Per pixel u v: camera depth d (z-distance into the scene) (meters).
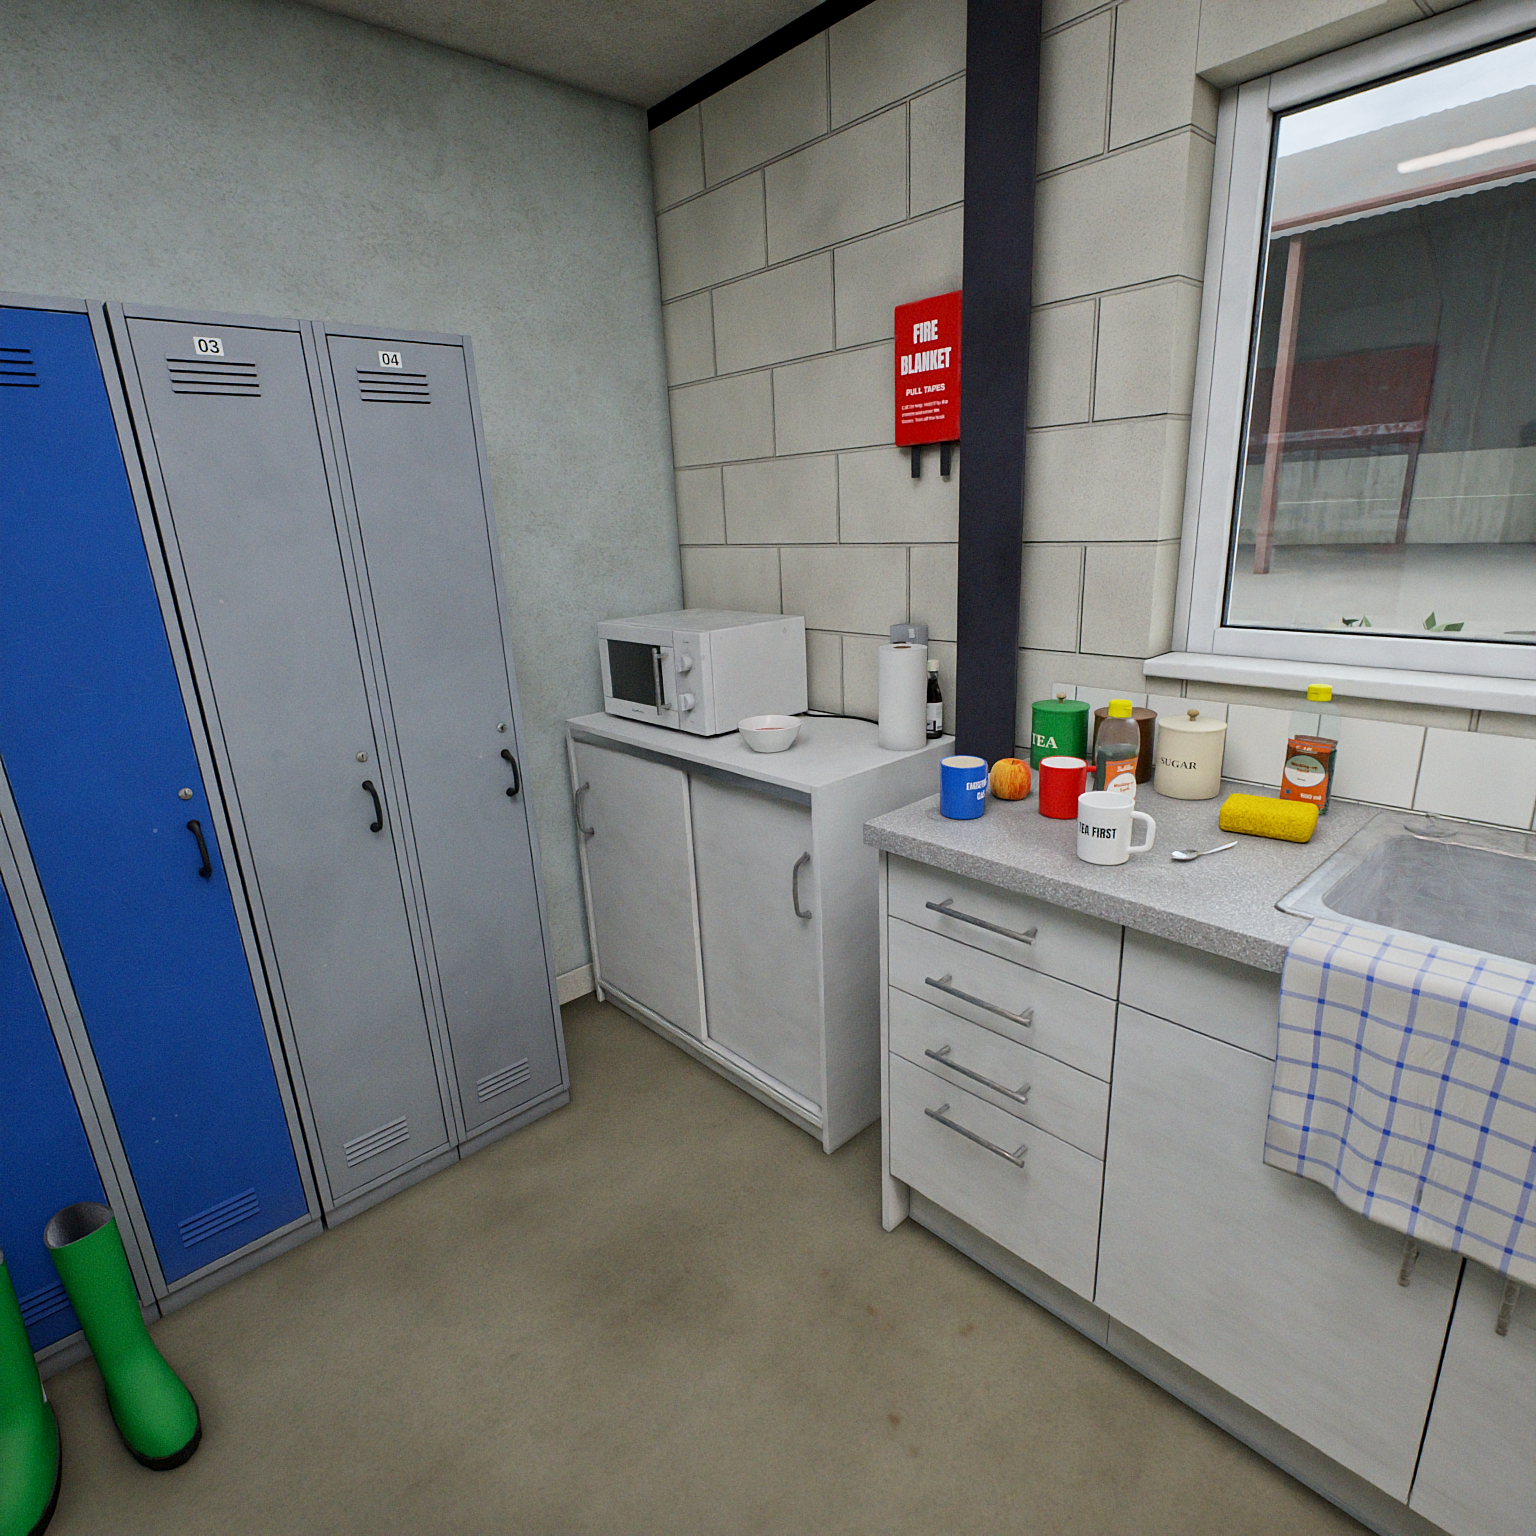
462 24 1.950
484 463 1.818
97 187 1.683
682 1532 1.310
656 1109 2.245
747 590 2.559
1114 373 1.663
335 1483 1.400
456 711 1.876
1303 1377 1.226
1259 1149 1.196
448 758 1.884
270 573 1.592
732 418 2.440
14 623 1.368
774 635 2.273
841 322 2.095
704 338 2.447
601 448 2.501
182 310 1.437
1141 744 1.658
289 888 1.715
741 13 1.960
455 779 1.903
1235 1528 1.281
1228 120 1.522
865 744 2.096
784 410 2.293
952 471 1.969
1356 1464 1.199
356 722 1.742
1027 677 1.951
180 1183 1.680
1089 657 1.833
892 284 1.970
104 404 1.392
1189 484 1.705
